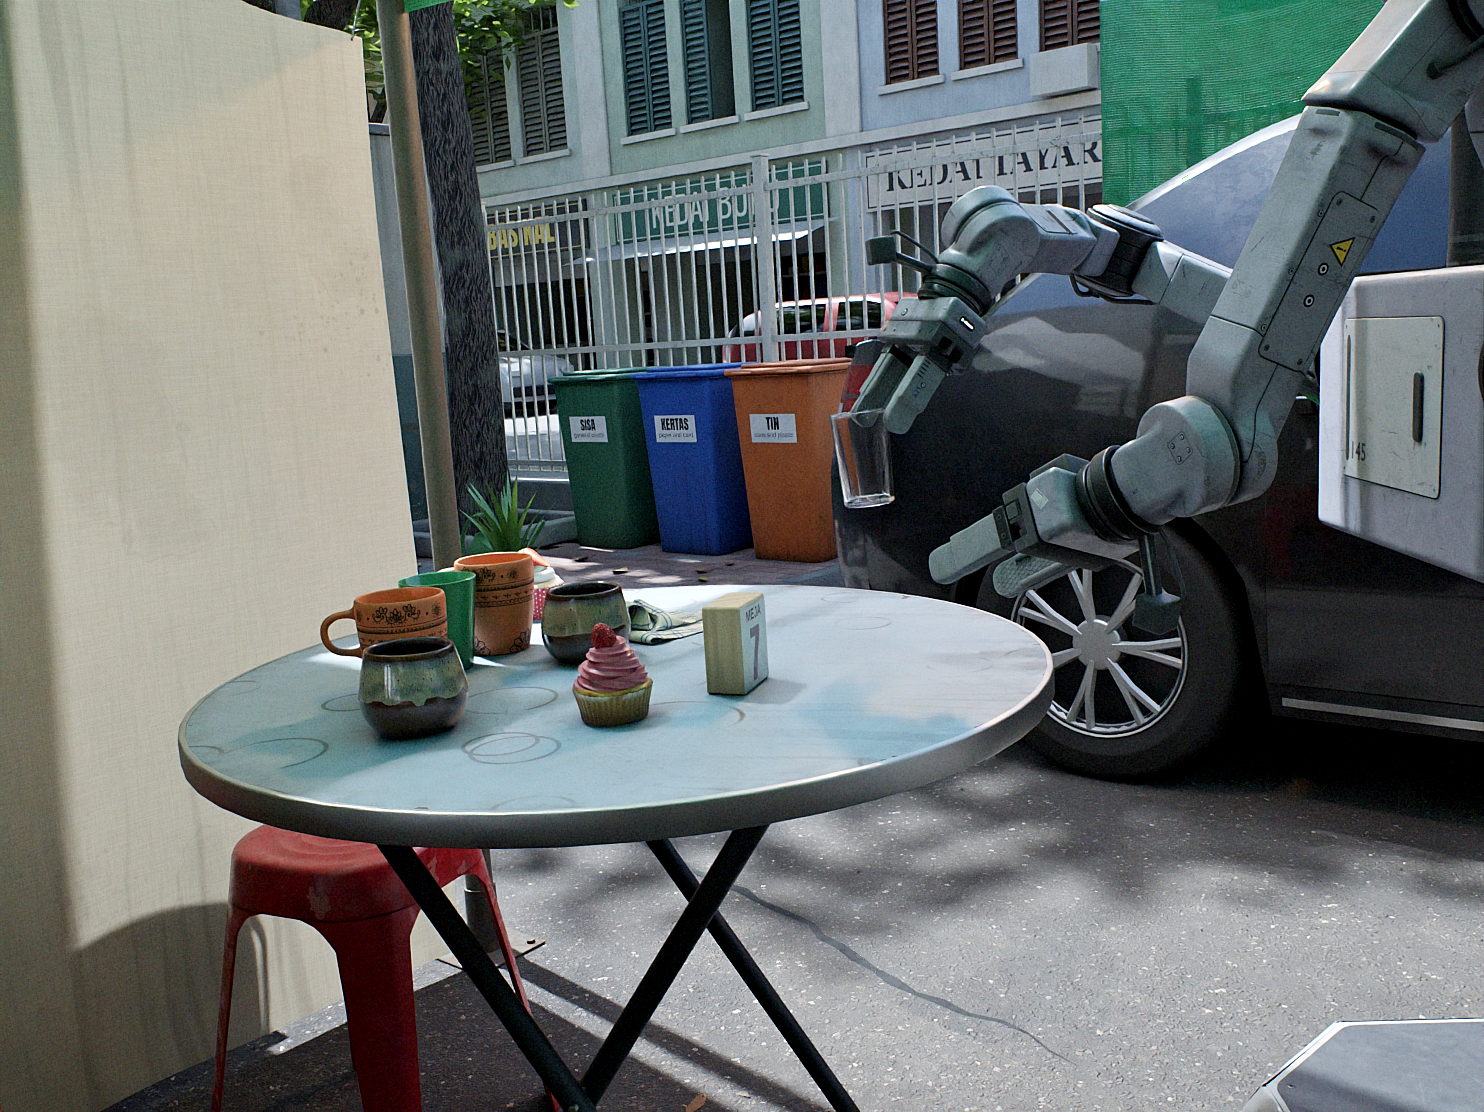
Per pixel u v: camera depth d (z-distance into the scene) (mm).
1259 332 858
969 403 3118
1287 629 2693
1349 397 1260
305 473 2037
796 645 1323
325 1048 2071
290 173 1997
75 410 1789
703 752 1000
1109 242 1489
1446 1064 1398
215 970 2000
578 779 956
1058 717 3073
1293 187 857
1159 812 2824
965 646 1276
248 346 1956
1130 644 2933
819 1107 1831
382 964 1598
